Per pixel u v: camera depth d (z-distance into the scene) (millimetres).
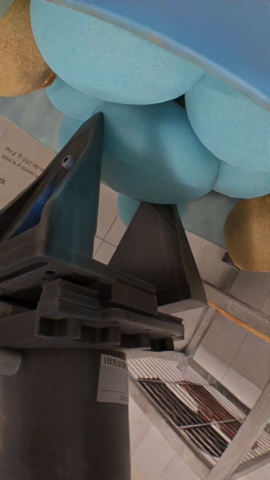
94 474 82
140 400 623
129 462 97
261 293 1108
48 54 101
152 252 164
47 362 100
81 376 99
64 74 105
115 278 98
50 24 91
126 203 223
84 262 87
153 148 131
